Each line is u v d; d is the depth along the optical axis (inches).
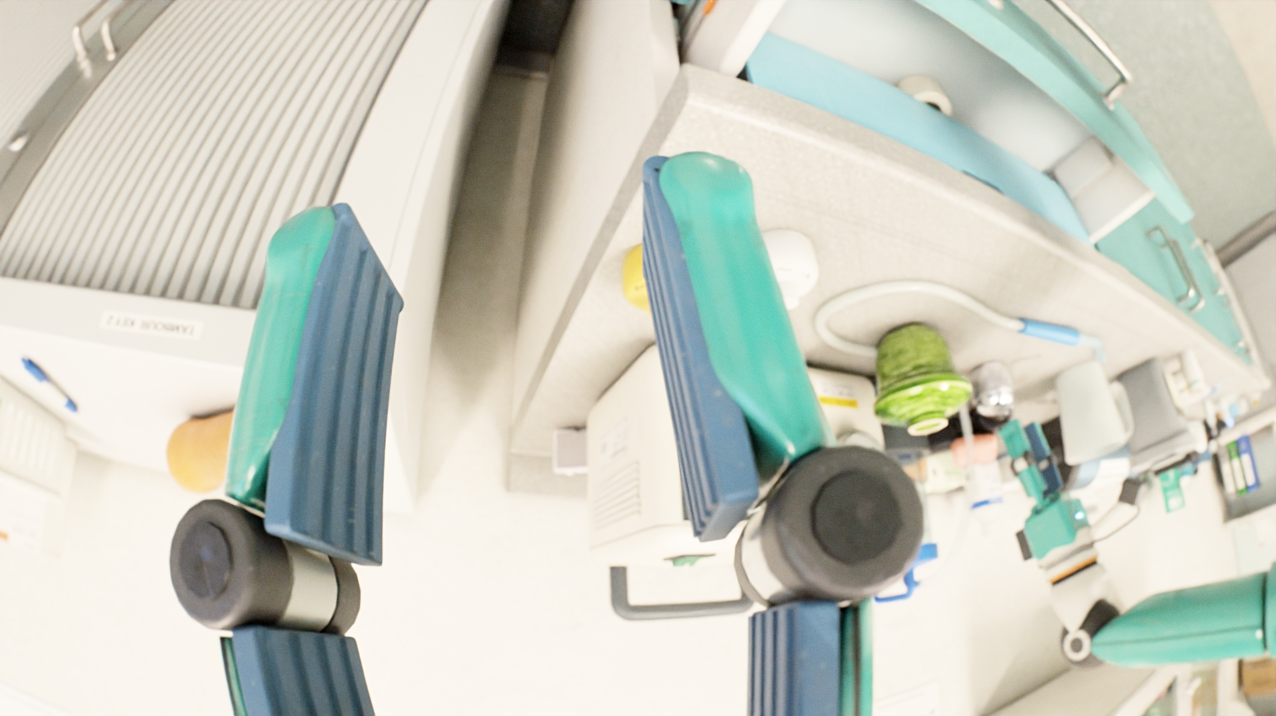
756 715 2.01
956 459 25.75
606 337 17.84
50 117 9.84
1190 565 54.68
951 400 16.18
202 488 11.79
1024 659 35.22
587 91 20.91
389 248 12.53
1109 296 16.25
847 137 10.97
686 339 2.22
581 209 17.81
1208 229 62.96
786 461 2.04
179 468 11.23
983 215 12.55
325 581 2.16
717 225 2.43
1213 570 58.91
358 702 2.04
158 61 12.84
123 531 18.25
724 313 2.21
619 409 18.79
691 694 26.57
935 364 16.38
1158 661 10.61
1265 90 34.23
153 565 18.46
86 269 9.48
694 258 2.35
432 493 26.74
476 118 34.18
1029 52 9.09
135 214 10.84
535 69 42.60
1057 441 29.98
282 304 2.20
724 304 2.23
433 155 14.16
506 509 27.85
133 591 17.25
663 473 15.61
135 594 17.24
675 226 2.47
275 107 14.01
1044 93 14.86
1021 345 19.86
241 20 14.94
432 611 24.08
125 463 19.71
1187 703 24.22
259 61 14.48
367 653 21.79
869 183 11.65
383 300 2.98
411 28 17.77
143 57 12.53
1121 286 15.79
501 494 28.10
